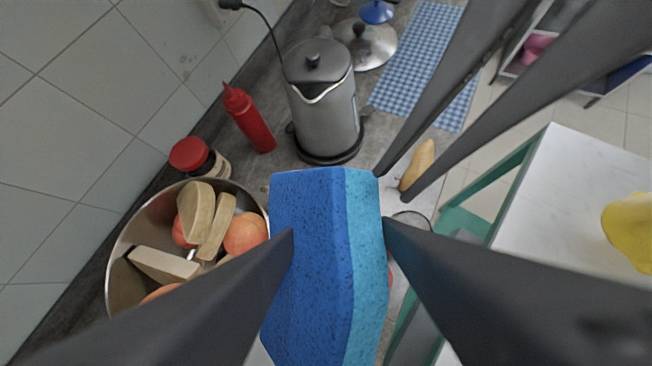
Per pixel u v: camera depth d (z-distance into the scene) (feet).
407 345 3.045
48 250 1.276
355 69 2.095
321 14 2.477
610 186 1.722
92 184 1.345
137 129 1.450
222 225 1.222
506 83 5.405
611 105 4.912
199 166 1.489
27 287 1.255
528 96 0.190
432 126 1.817
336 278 0.257
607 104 4.930
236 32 1.833
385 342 1.319
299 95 1.177
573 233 1.630
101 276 1.569
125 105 1.343
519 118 0.196
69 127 1.161
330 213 0.275
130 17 1.212
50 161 1.146
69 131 1.167
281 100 2.083
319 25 2.414
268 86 2.164
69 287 1.436
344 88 1.233
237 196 1.528
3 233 1.095
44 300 1.350
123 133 1.388
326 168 0.291
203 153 1.475
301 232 0.327
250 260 0.197
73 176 1.251
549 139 1.911
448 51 0.214
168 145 1.679
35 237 1.205
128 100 1.347
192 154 1.476
